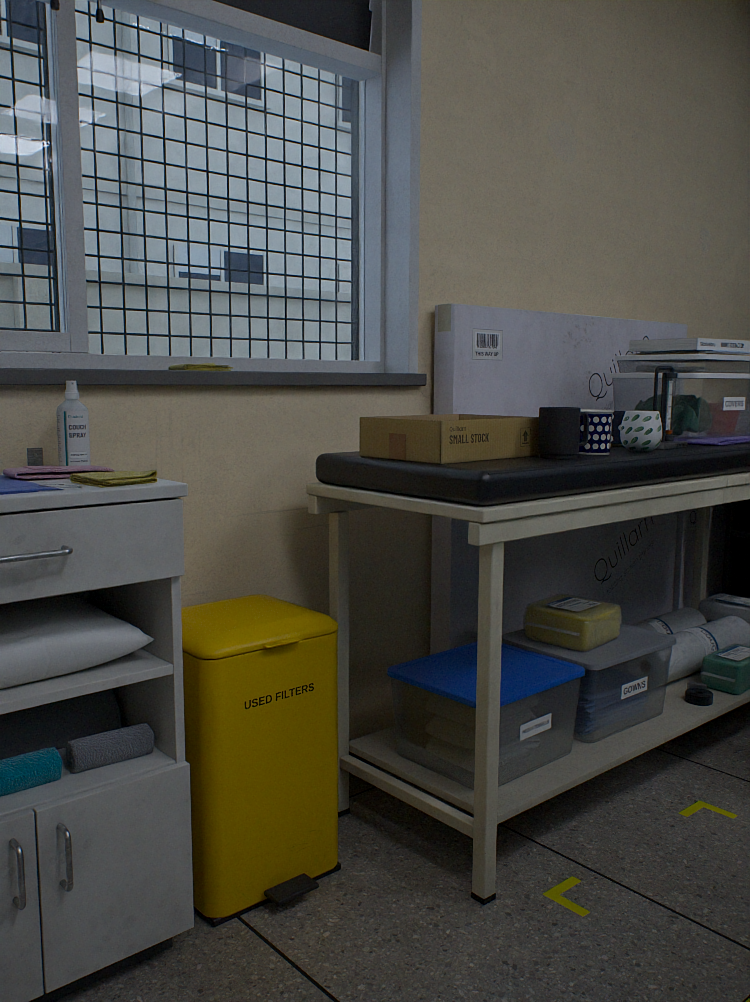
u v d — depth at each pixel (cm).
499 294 250.9
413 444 176.0
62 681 142.0
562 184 263.8
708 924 168.1
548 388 255.2
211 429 194.3
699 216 315.7
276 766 171.1
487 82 238.5
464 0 229.7
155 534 143.8
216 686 160.3
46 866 137.7
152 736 154.7
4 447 165.6
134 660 152.9
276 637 168.0
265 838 171.3
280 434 206.6
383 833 201.3
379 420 182.7
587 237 274.6
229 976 152.7
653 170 293.9
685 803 216.4
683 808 213.9
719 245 327.0
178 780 151.8
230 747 163.5
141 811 147.7
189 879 155.5
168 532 145.3
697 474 208.1
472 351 232.5
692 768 236.2
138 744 153.0
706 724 266.7
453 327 227.4
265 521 206.5
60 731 157.1
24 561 130.2
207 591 198.2
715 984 151.3
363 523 226.6
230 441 197.8
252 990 149.2
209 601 198.8
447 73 228.6
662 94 292.5
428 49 223.4
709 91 311.1
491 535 161.1
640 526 295.7
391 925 167.3
